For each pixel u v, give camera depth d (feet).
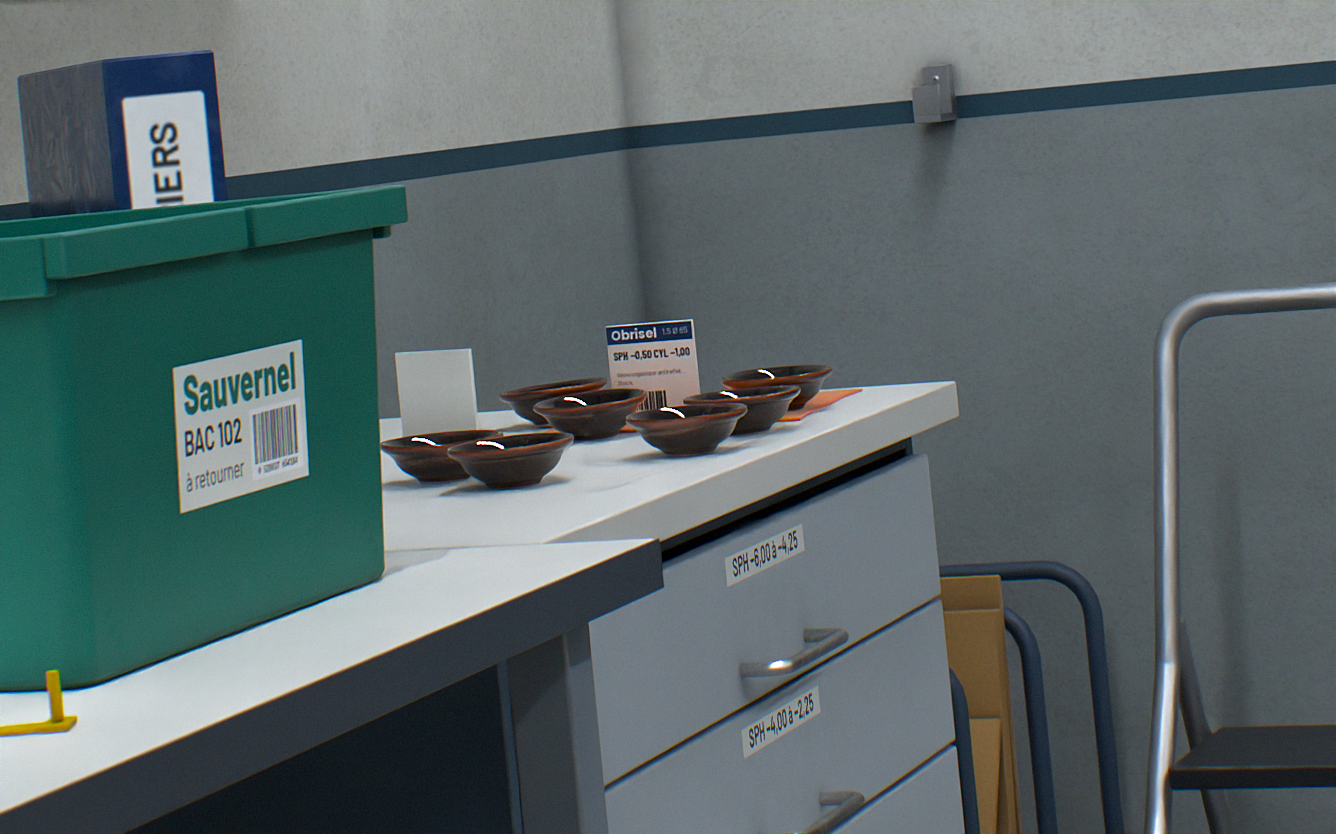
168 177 8.045
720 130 13.672
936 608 10.078
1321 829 12.934
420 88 12.125
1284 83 12.944
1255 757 11.665
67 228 7.396
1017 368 13.292
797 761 8.934
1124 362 13.155
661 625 8.204
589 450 9.262
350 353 7.015
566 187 13.194
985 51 13.317
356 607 6.743
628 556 7.177
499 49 12.759
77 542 6.055
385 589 6.957
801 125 13.563
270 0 11.184
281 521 6.713
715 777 8.419
